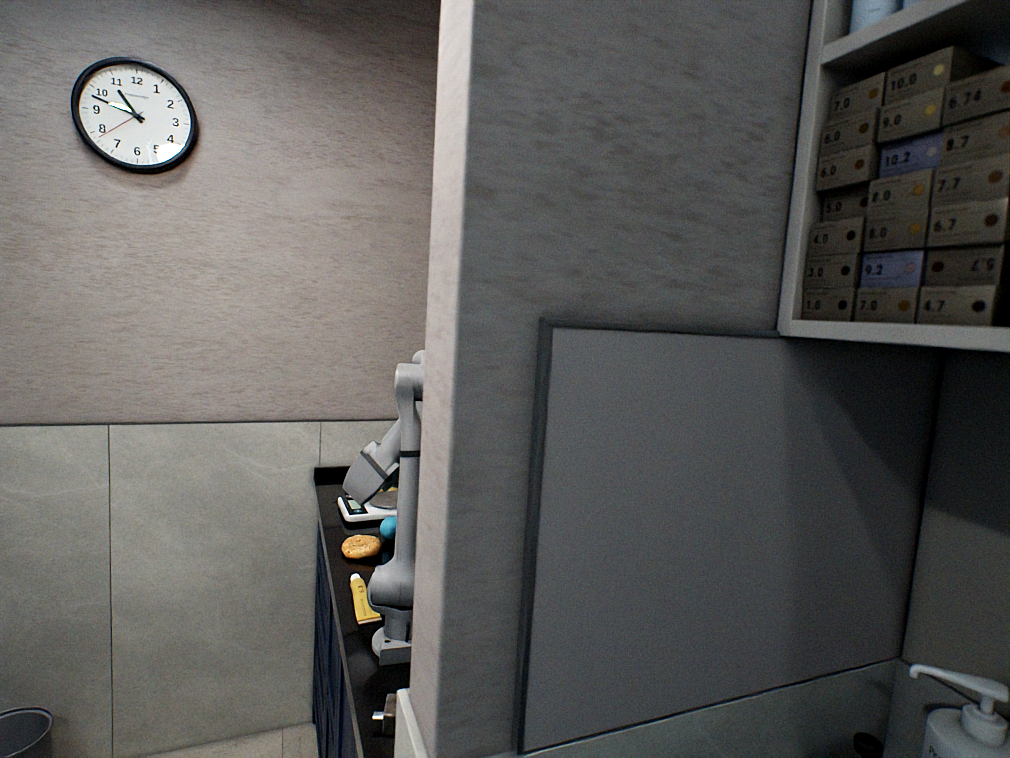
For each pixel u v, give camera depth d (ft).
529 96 1.447
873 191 1.571
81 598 5.465
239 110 5.497
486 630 1.585
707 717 1.899
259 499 5.960
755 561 1.896
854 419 1.992
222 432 5.752
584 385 1.570
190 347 5.584
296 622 6.257
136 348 5.416
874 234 1.566
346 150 5.899
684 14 1.585
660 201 1.629
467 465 1.504
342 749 3.823
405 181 6.159
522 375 1.533
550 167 1.491
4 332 5.029
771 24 1.699
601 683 1.716
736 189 1.724
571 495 1.597
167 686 5.845
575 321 1.528
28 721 5.246
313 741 6.178
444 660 1.548
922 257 1.461
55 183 5.037
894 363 2.035
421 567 1.741
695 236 1.688
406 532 3.072
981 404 1.999
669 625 1.789
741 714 1.958
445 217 1.557
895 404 2.064
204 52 5.335
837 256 1.664
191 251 5.489
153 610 5.711
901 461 2.115
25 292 5.051
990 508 1.968
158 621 5.740
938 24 1.445
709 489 1.783
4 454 5.107
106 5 5.021
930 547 2.146
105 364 5.338
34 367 5.140
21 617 5.303
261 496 5.964
